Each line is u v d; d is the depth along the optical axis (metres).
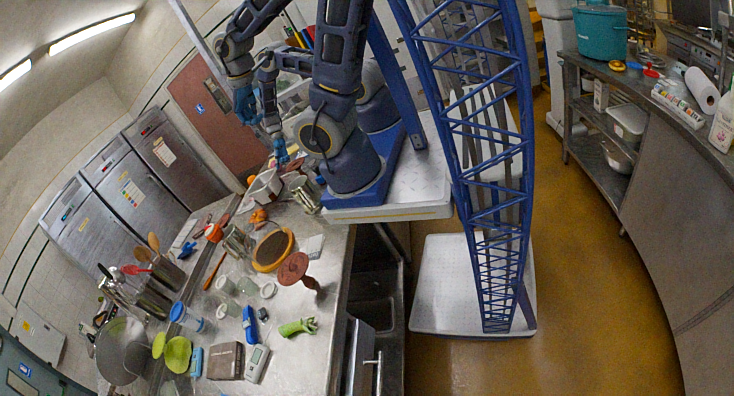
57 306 0.884
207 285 0.843
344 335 0.577
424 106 3.018
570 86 1.118
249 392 0.456
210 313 0.730
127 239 1.681
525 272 1.024
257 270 0.788
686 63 0.796
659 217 0.579
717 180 0.227
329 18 0.318
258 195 1.077
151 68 1.973
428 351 1.112
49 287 0.853
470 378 0.920
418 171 0.579
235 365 0.509
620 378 0.522
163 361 0.592
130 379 0.448
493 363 0.926
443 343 1.112
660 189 0.557
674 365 0.341
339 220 0.617
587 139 1.350
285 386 0.449
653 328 0.556
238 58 0.412
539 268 1.155
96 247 1.300
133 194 1.851
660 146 0.511
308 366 0.476
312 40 1.293
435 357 1.073
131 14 1.271
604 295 0.848
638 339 0.583
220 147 2.852
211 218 1.217
